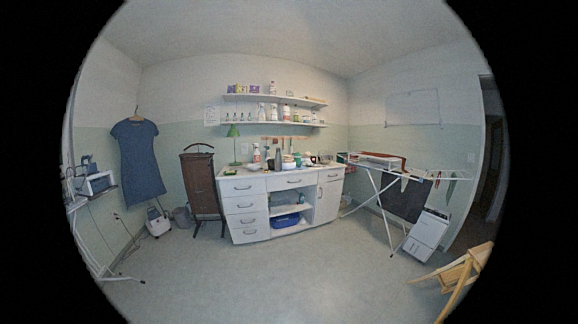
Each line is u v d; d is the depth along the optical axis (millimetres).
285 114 1381
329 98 1728
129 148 584
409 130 943
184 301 305
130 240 477
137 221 699
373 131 1480
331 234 1221
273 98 1284
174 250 733
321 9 505
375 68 1171
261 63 1283
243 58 1187
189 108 1095
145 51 444
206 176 1122
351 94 1761
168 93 934
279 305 463
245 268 777
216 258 822
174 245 795
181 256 702
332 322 294
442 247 380
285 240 1177
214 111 1220
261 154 1522
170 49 650
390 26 428
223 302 419
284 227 1275
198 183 1098
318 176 1172
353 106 1777
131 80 531
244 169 1106
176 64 870
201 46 829
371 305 326
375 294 399
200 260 742
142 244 575
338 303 428
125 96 520
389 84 1056
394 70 912
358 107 1678
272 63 1330
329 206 1319
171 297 278
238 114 1333
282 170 1063
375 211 1445
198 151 1175
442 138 560
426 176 763
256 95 1157
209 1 311
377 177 1461
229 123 1133
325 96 1697
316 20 647
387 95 1136
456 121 374
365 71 1354
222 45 925
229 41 887
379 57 951
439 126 574
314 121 1512
